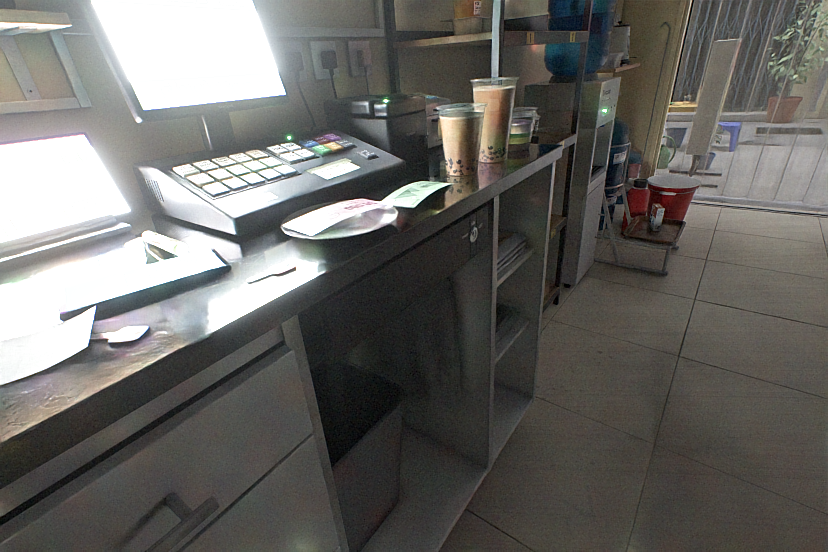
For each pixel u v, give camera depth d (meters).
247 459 0.429
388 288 0.574
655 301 2.021
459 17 1.171
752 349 1.671
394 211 0.589
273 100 0.763
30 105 0.647
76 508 0.312
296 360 0.475
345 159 0.774
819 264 2.239
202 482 0.392
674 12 2.885
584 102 1.779
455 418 1.137
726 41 3.067
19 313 0.424
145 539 0.360
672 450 1.280
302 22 0.996
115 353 0.351
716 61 3.139
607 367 1.625
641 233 2.338
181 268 0.473
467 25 1.167
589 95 1.758
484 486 1.210
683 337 1.764
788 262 2.279
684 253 2.455
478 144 0.783
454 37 1.102
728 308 1.932
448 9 1.429
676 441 1.309
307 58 1.027
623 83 3.210
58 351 0.352
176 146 0.832
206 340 0.365
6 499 0.293
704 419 1.379
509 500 1.168
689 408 1.422
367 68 1.150
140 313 0.408
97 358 0.346
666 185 2.726
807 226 2.680
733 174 3.782
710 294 2.044
